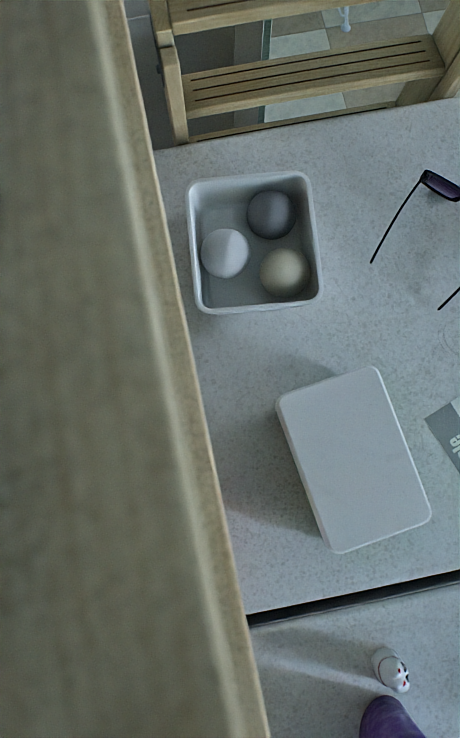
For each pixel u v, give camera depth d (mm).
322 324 1050
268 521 1013
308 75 1070
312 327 1050
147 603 244
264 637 991
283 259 991
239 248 998
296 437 909
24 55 272
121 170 265
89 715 239
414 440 1027
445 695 978
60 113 268
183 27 817
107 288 259
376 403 914
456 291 1030
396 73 1065
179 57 1393
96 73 271
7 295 259
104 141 267
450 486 1018
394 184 1079
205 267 1021
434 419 1029
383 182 1080
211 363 1044
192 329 1050
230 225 1067
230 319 1052
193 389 616
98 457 251
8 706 239
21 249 261
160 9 819
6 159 266
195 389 616
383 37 2170
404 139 1089
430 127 1092
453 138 1089
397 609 995
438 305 1053
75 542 247
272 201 1002
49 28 273
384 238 1039
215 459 1025
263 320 1052
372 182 1080
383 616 993
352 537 892
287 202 1009
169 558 246
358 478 901
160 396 254
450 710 975
